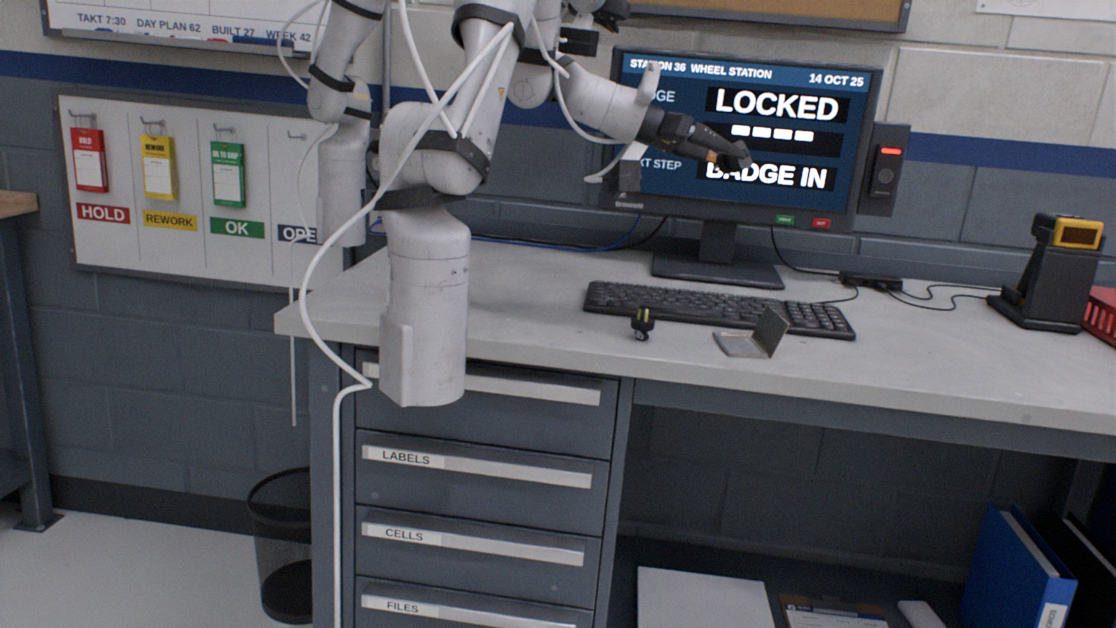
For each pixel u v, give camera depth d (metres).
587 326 1.203
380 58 1.724
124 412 2.073
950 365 1.166
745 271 1.580
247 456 2.067
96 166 1.816
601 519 1.218
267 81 1.770
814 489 1.897
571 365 1.107
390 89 1.741
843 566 1.883
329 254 1.847
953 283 1.690
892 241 1.707
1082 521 1.727
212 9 1.714
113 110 1.809
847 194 1.510
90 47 1.797
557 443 1.189
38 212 1.934
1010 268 1.691
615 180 1.120
